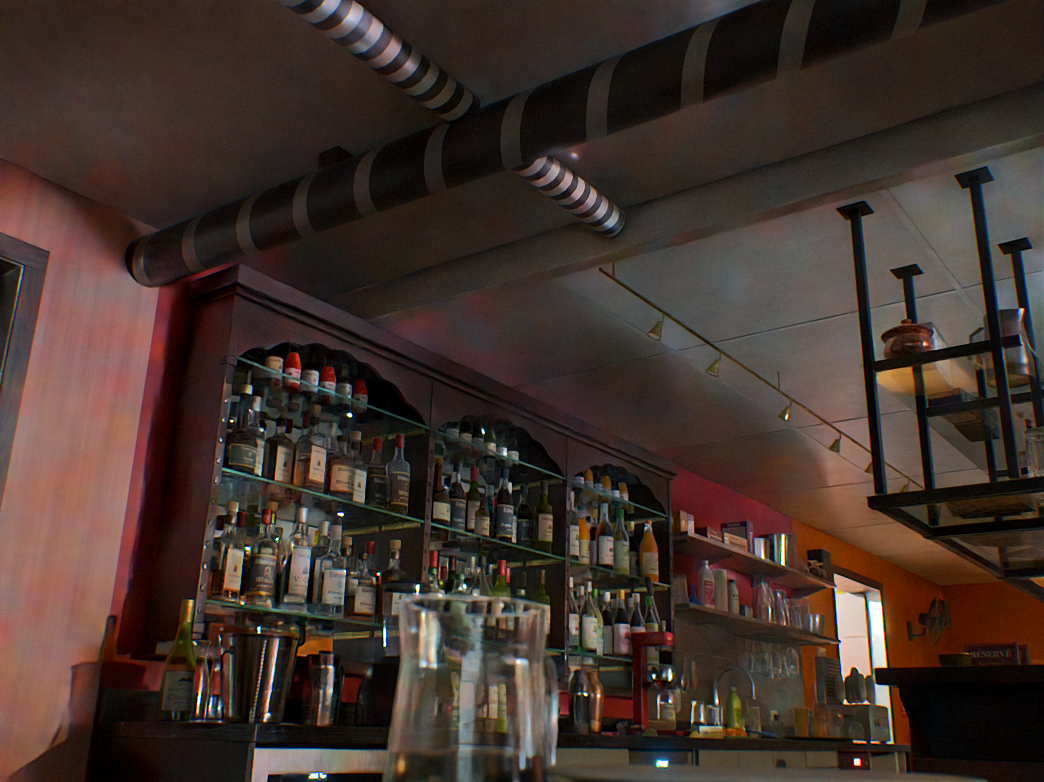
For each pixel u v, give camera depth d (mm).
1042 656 8717
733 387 4284
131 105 2446
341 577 3118
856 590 7898
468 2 2075
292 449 3182
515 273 3029
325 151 2616
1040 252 3057
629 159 2621
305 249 3154
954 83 2290
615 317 3594
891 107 2381
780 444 5083
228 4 2098
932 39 2149
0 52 2265
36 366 2667
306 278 3356
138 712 2686
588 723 3744
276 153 2634
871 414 2640
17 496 2566
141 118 2498
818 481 5778
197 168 2714
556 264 2946
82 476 2717
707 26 1988
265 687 2448
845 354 3892
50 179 2787
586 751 3297
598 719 3835
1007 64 2222
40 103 2448
